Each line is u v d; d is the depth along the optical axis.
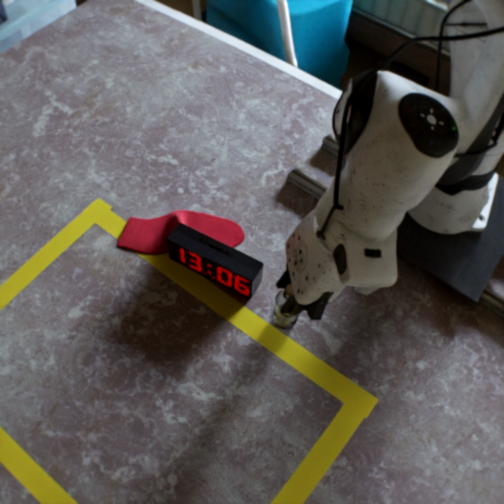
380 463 0.719
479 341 0.827
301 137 1.048
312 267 0.644
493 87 0.525
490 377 0.794
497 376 0.796
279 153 1.021
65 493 0.673
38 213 0.920
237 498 0.686
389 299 0.862
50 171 0.973
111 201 0.941
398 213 0.543
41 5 1.625
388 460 0.722
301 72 1.163
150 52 1.176
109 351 0.790
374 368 0.797
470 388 0.784
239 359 0.795
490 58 0.520
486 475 0.711
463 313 0.854
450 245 0.894
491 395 0.778
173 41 1.201
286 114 1.081
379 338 0.824
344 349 0.812
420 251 0.884
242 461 0.714
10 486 0.671
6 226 0.902
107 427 0.728
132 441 0.720
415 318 0.845
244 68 1.156
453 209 0.866
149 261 0.878
